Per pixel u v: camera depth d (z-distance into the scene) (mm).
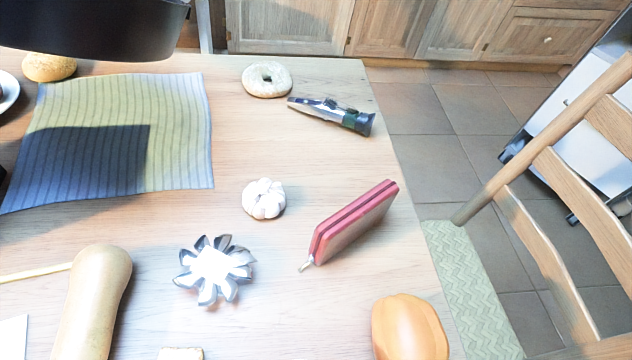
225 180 507
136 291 401
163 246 437
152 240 440
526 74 2185
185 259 402
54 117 536
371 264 456
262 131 572
